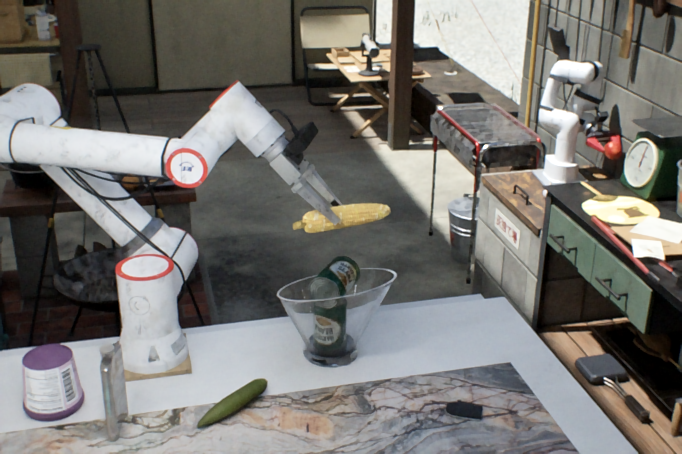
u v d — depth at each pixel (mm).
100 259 3696
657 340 3182
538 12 4248
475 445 1661
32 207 3787
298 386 1829
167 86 6955
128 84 6894
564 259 3339
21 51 5272
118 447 1646
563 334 3353
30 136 1694
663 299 2579
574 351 3246
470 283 4179
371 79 5840
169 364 1852
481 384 1841
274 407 1761
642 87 3545
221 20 6847
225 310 3924
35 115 1801
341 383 1840
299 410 1753
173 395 1797
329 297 1828
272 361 1912
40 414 1703
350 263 1888
